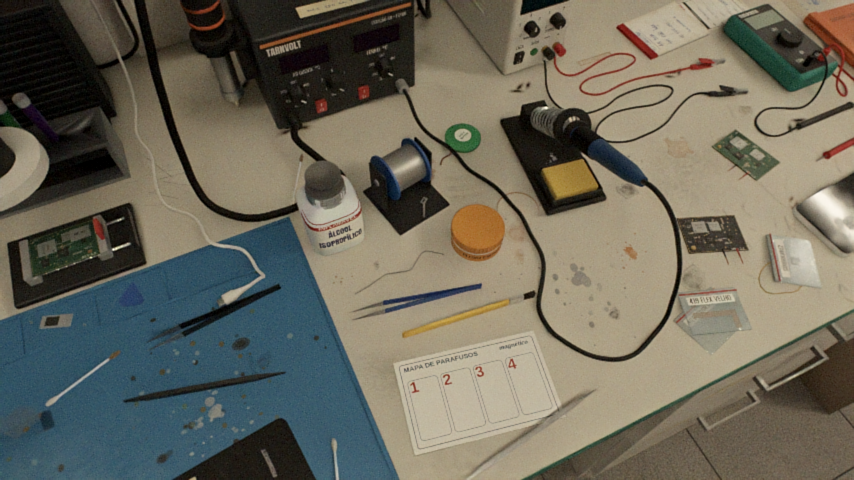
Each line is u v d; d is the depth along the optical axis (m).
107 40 0.784
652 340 0.600
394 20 0.675
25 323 0.600
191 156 0.720
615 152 0.565
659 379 0.578
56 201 0.683
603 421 0.557
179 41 0.829
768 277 0.639
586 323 0.609
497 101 0.774
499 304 0.608
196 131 0.742
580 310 0.617
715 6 0.880
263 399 0.562
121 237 0.646
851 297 0.628
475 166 0.716
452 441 0.544
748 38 0.809
